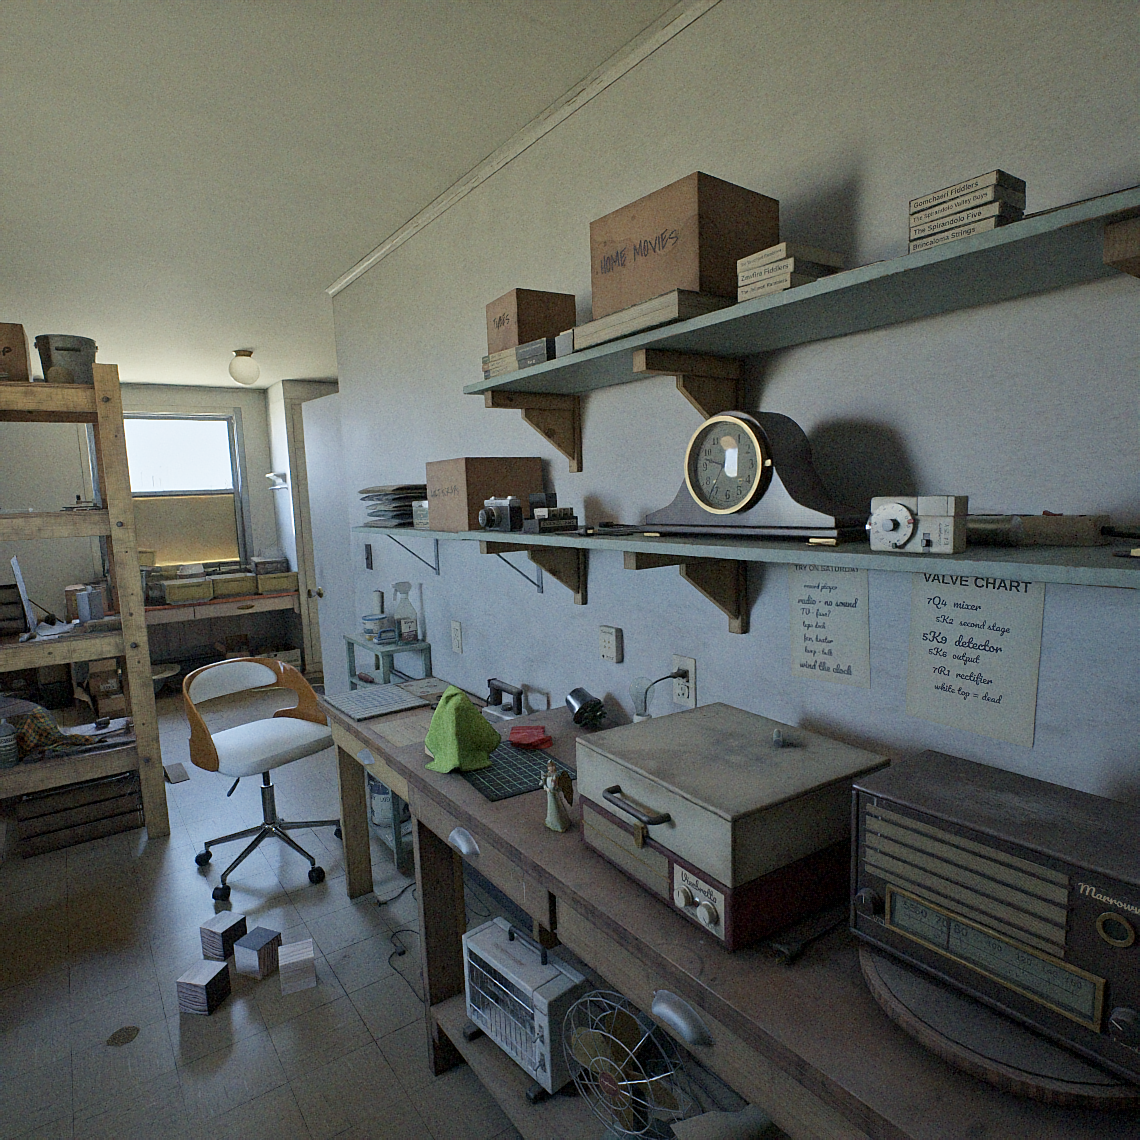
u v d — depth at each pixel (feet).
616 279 4.288
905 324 3.808
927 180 3.635
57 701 17.218
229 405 20.106
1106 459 3.138
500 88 5.660
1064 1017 2.305
